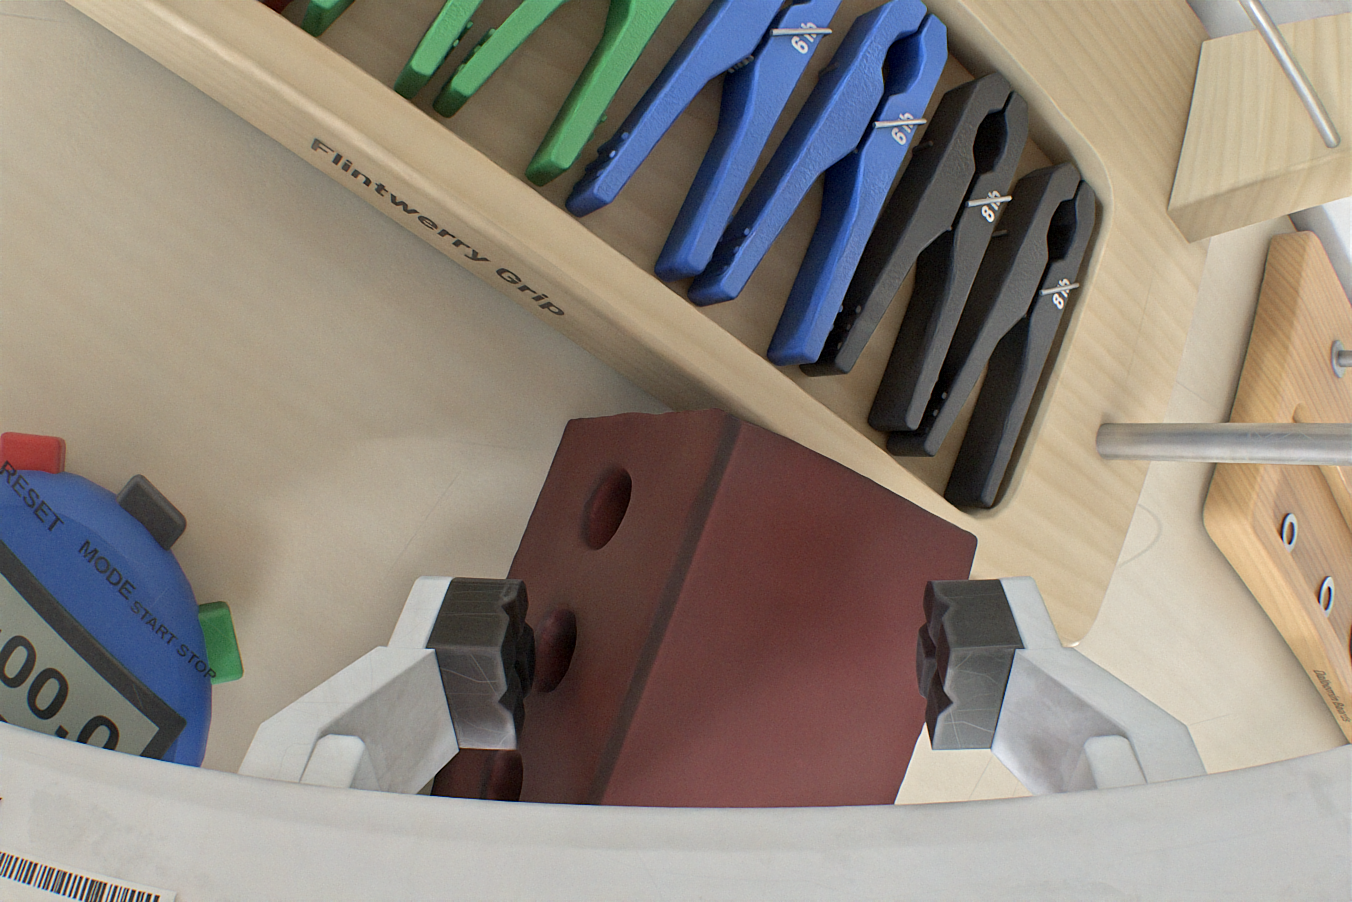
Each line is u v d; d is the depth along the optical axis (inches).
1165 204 8.57
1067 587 7.77
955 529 5.56
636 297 5.73
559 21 6.01
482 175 5.23
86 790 3.06
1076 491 7.80
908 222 6.95
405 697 4.37
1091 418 7.89
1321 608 11.04
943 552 5.52
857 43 6.86
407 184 5.09
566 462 6.23
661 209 6.42
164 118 5.07
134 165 5.00
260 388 5.49
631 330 5.76
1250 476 9.94
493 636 4.60
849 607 5.16
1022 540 7.45
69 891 2.59
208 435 5.33
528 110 5.92
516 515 6.34
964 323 7.55
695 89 5.99
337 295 5.72
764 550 4.88
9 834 2.75
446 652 4.52
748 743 4.85
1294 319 10.46
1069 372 7.73
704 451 4.83
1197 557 10.48
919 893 2.85
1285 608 10.86
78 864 2.72
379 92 4.91
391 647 4.49
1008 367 7.74
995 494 7.39
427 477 6.04
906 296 7.51
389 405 5.90
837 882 2.91
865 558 5.21
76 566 4.32
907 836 3.08
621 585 4.98
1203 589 10.59
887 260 6.85
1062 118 7.82
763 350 6.84
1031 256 7.60
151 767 3.27
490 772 5.47
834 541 5.10
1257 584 10.74
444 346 6.08
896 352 7.34
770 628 4.90
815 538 5.04
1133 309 8.23
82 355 4.89
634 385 6.76
